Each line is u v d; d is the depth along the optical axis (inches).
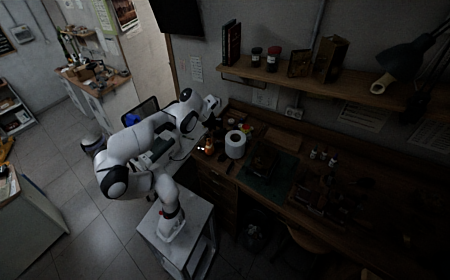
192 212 46.98
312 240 43.27
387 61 21.51
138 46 104.90
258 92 54.39
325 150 42.36
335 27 35.41
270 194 40.06
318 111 45.56
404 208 33.98
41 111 171.14
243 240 67.34
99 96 94.08
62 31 130.35
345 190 38.07
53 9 155.43
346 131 43.53
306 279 56.28
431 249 29.30
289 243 65.17
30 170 116.42
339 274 40.37
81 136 133.65
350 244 31.51
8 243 64.39
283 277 58.87
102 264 70.52
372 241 31.29
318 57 35.73
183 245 41.83
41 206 71.43
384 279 30.36
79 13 111.95
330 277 44.96
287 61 43.89
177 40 66.46
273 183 41.76
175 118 32.10
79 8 108.26
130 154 26.40
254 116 58.92
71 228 83.35
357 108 39.66
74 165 112.87
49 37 160.16
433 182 36.32
